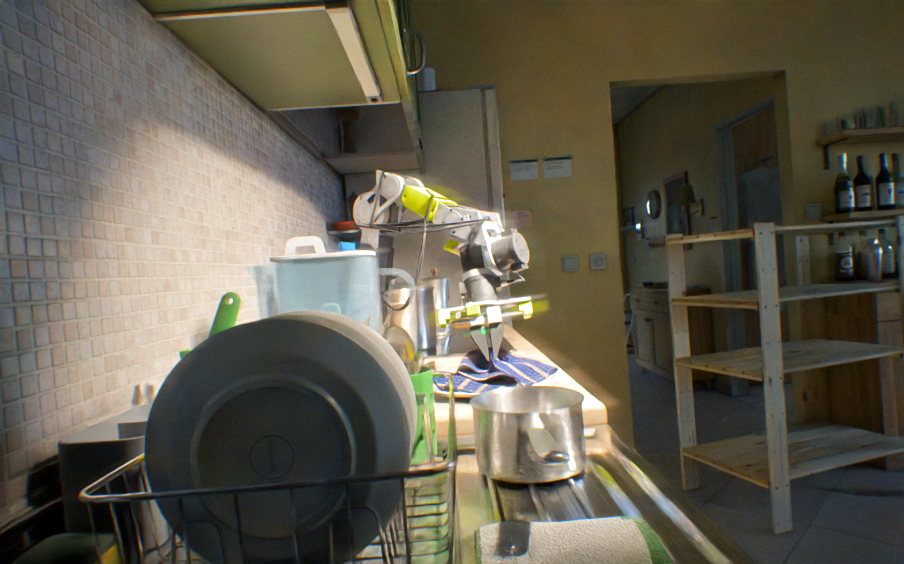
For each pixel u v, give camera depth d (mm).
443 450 733
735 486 2686
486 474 669
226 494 417
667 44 3049
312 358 418
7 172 531
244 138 1207
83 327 626
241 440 417
